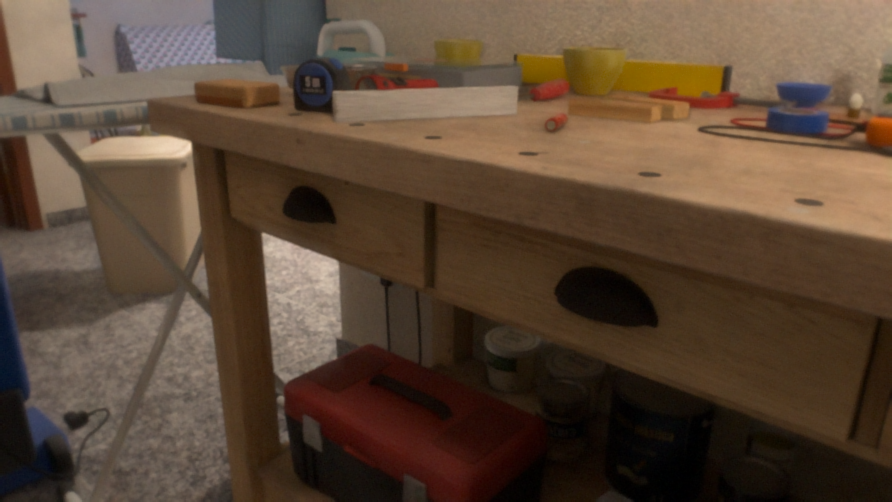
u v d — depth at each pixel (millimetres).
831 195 485
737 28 1074
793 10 1013
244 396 1133
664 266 555
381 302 1872
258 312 1115
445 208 710
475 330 1646
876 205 460
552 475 1173
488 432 982
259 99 913
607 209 514
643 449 1065
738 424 1237
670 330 565
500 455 938
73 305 2431
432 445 955
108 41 4616
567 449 1199
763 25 1047
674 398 1076
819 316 481
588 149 642
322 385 1104
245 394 1134
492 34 1401
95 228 2435
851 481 1121
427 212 738
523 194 565
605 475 1161
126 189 2378
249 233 1067
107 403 1823
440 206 714
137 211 2424
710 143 679
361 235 817
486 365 1540
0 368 1375
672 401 1067
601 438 1276
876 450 489
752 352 521
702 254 471
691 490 1088
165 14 4858
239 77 1461
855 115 820
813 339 488
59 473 1486
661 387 1107
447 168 617
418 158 640
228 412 1173
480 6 1404
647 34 1177
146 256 2492
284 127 776
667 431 1040
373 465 986
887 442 469
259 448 1183
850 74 983
